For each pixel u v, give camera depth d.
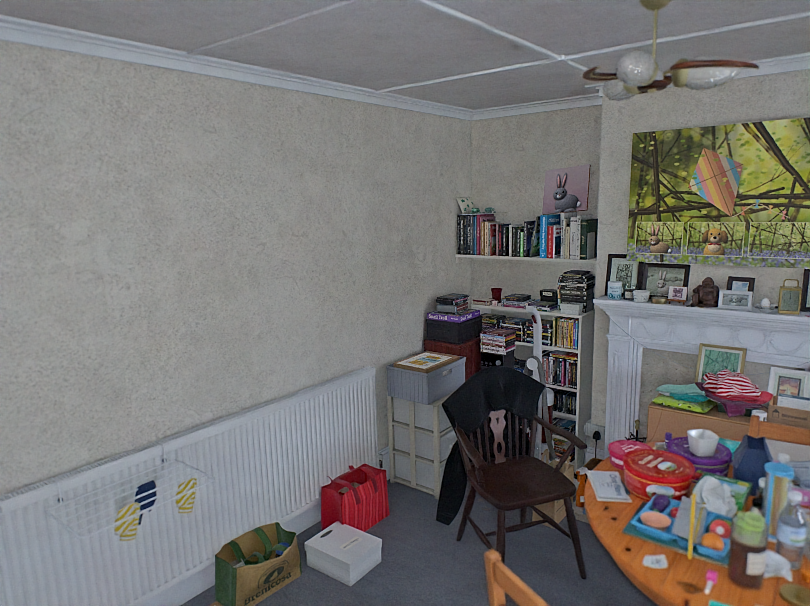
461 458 2.982
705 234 2.998
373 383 3.430
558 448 3.829
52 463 2.145
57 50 2.031
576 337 3.616
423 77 2.924
